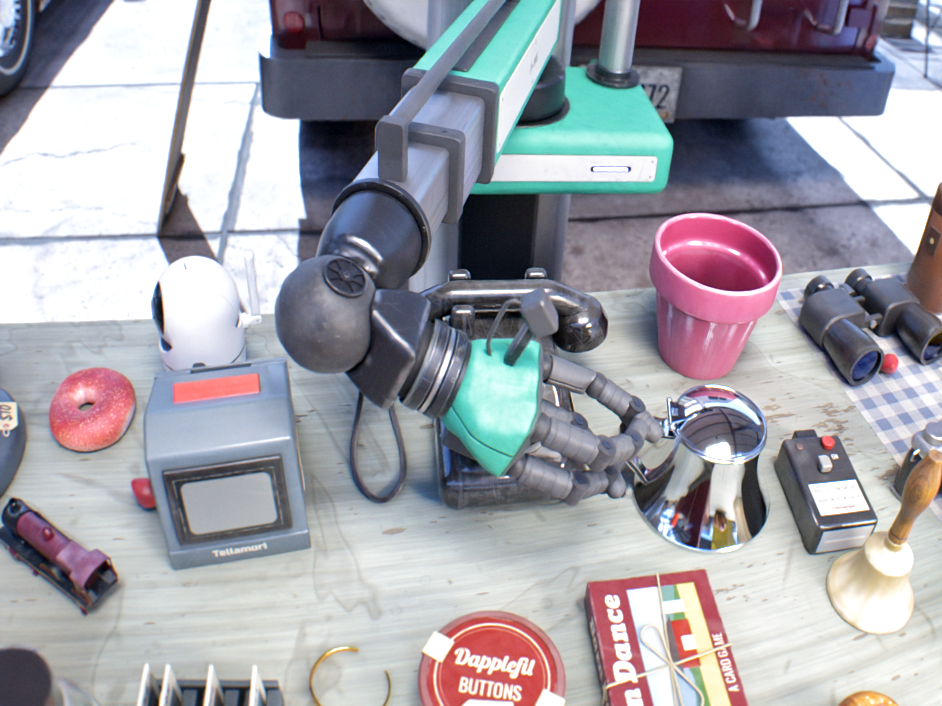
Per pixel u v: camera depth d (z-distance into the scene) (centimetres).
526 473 53.0
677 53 227.4
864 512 67.0
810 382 86.8
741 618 60.3
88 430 59.8
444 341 51.6
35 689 25.0
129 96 274.5
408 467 67.9
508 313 74.5
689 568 63.9
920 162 338.9
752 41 237.4
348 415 71.6
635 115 113.2
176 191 229.0
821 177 310.0
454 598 57.8
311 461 66.1
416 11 172.1
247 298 195.2
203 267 65.8
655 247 81.5
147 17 341.3
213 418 53.6
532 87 96.4
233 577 54.7
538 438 51.5
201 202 226.7
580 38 217.8
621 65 120.7
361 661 51.6
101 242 200.7
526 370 53.6
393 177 60.3
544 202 135.5
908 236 281.0
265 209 230.0
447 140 66.0
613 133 107.5
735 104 234.1
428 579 58.7
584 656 55.5
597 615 55.4
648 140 108.7
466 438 50.7
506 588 59.4
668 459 67.4
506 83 79.1
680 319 80.5
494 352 53.4
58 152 233.8
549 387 68.5
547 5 98.6
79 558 48.4
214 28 341.2
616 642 53.7
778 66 235.0
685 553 65.2
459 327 69.9
